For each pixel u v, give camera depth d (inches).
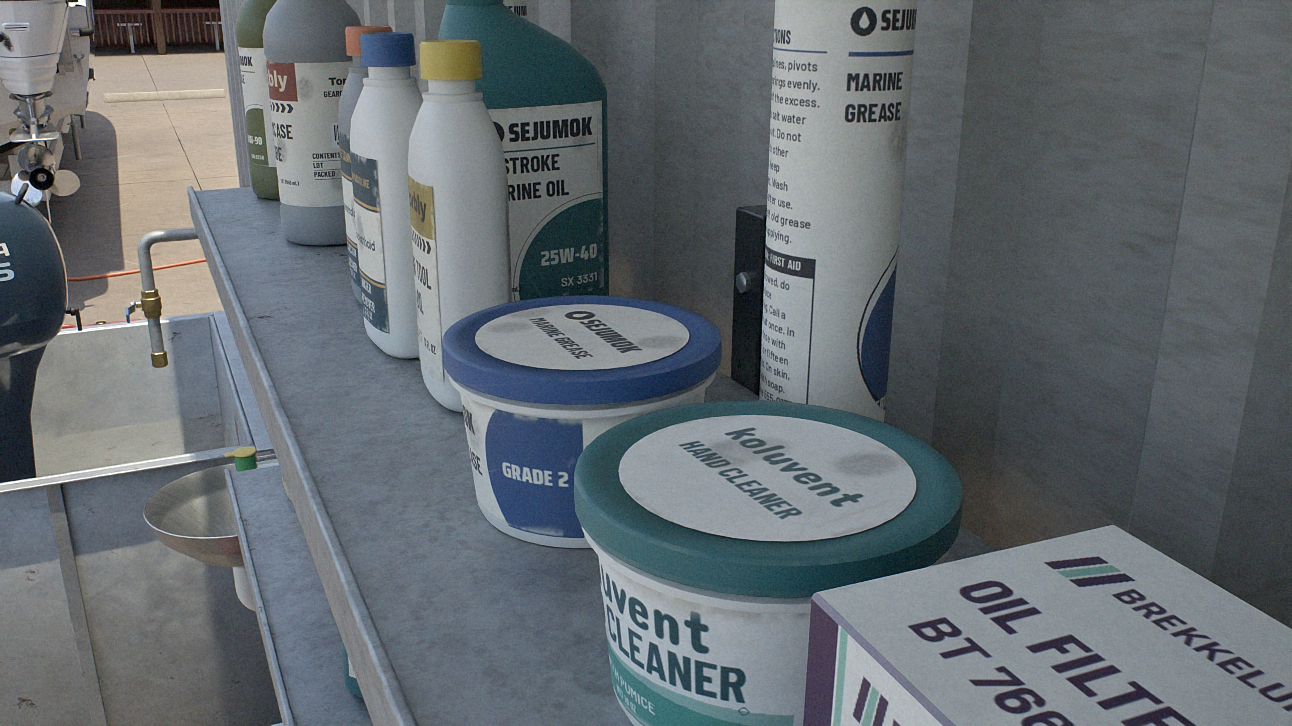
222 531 78.49
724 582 11.22
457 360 17.03
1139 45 15.98
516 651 14.88
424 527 18.24
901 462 13.48
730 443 14.01
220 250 36.79
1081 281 17.62
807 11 15.57
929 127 19.17
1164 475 15.57
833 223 16.34
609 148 34.25
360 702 35.20
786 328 17.20
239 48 43.60
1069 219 17.67
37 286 102.21
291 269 34.40
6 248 99.63
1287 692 7.64
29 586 91.12
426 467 20.49
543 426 16.67
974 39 17.94
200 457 93.15
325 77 35.44
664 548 11.42
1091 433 17.86
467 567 17.01
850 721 8.53
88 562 92.63
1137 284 16.61
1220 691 7.66
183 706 100.18
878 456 13.64
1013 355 19.27
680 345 17.75
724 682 11.99
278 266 34.75
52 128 243.27
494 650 14.90
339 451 21.16
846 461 13.50
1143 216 16.34
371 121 24.57
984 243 18.94
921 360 20.26
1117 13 16.25
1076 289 17.74
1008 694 7.63
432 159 21.29
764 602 11.32
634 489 12.73
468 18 25.39
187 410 134.36
